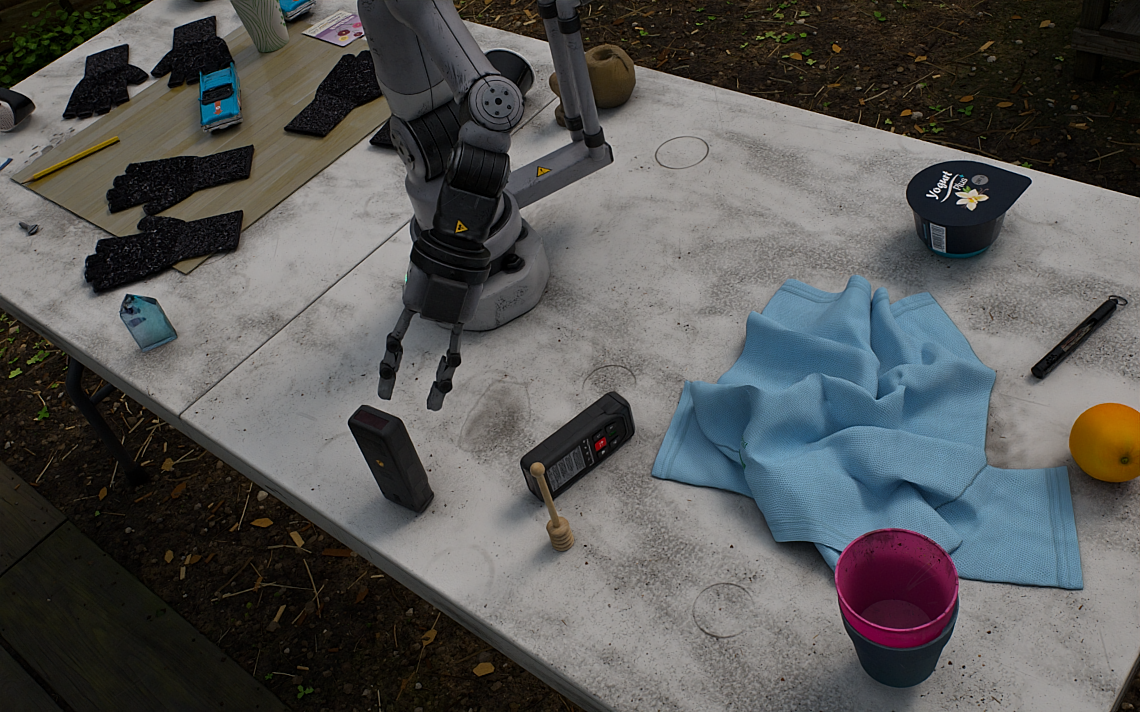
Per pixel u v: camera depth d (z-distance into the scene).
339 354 1.247
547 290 1.256
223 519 2.112
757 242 1.246
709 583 0.952
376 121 1.573
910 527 0.930
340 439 1.154
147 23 1.951
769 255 1.227
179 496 2.174
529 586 0.984
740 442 1.005
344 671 1.826
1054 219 1.182
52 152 1.687
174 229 1.464
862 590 0.840
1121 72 2.542
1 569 2.128
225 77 1.679
